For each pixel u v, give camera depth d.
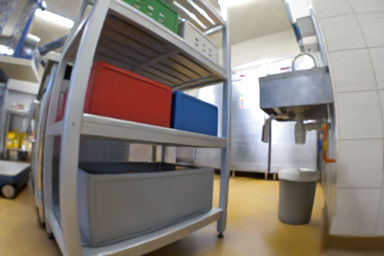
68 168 0.304
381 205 0.418
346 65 0.572
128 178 0.457
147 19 0.475
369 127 0.499
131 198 0.463
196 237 0.773
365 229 0.439
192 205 0.668
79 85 0.327
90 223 0.360
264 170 2.567
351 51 0.555
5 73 0.971
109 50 0.646
